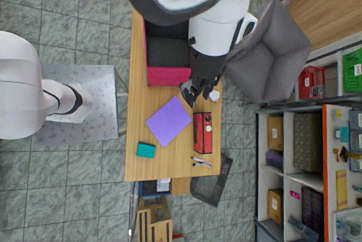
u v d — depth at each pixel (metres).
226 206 1.857
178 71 0.514
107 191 1.452
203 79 0.288
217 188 1.827
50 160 1.321
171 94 0.756
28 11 1.311
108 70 0.714
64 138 0.649
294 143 1.619
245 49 1.161
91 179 1.413
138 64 0.711
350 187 1.245
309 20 1.873
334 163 1.192
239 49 1.227
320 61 1.674
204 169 0.798
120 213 1.480
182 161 0.761
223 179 1.723
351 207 1.239
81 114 0.634
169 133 0.735
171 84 0.711
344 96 1.201
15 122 0.318
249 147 2.000
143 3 0.119
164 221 1.184
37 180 1.287
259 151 1.917
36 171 1.287
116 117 0.717
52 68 0.645
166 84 0.696
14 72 0.316
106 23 1.504
